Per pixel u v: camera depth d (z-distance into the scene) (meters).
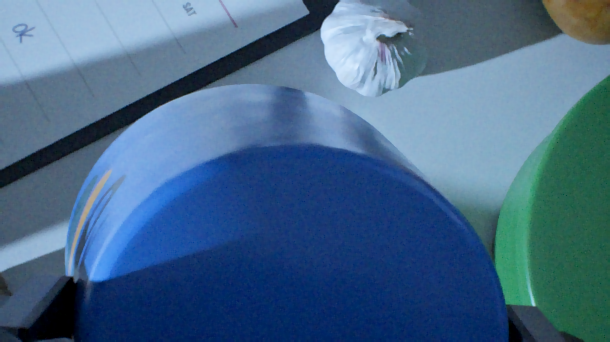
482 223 0.542
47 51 0.548
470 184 0.546
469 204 0.544
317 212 0.177
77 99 0.544
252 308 0.177
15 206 0.539
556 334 0.185
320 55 0.556
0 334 0.160
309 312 0.178
